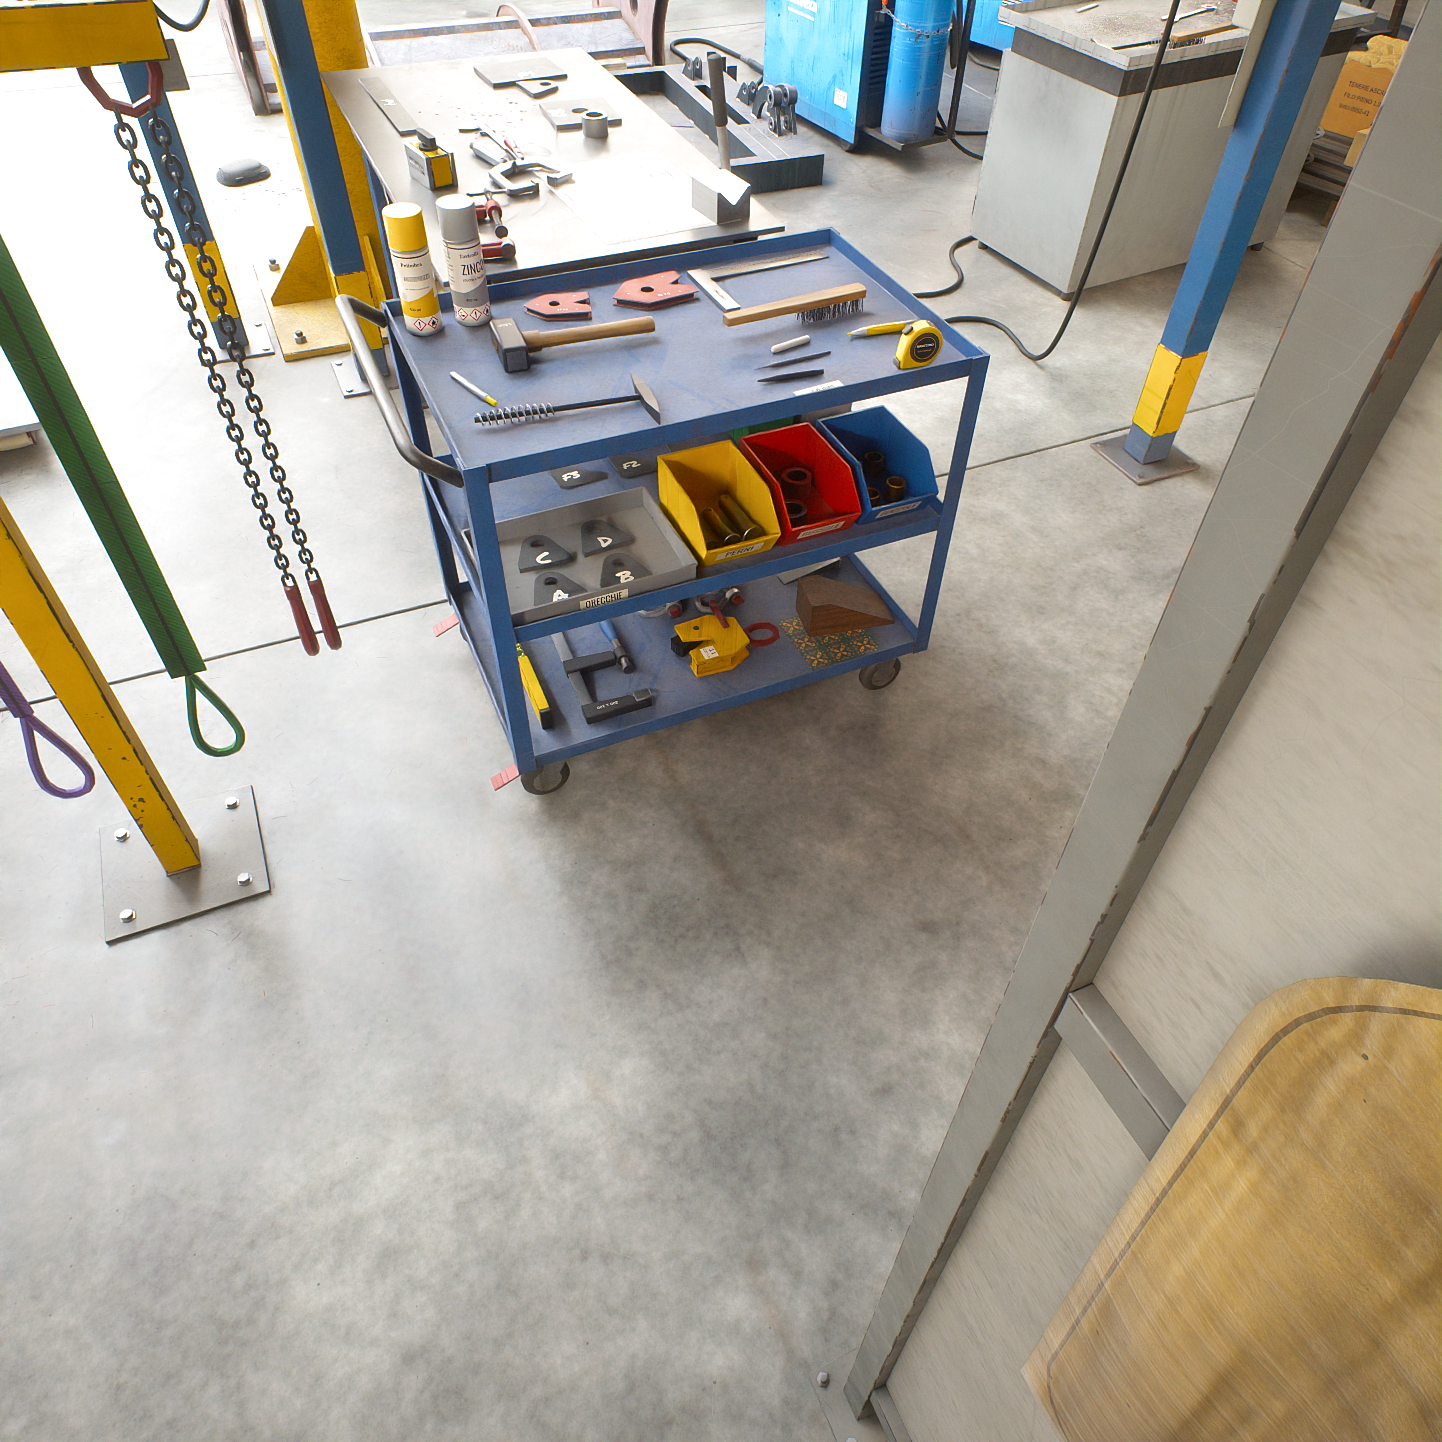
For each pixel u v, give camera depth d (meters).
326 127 2.800
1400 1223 0.410
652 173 2.339
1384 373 0.339
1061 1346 0.733
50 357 1.482
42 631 1.591
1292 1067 0.443
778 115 4.495
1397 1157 0.401
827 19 4.528
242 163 4.341
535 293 2.018
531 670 2.174
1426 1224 0.399
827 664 2.273
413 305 1.851
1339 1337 0.465
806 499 2.127
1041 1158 0.750
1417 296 0.321
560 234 2.111
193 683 1.919
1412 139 0.310
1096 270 3.728
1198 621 0.438
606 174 2.330
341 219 2.959
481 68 2.782
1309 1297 0.473
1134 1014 0.594
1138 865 0.532
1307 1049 0.432
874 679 2.364
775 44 4.881
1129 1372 0.647
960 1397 1.065
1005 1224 0.841
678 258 2.089
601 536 2.014
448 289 2.163
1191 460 3.053
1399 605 0.374
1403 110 0.310
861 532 2.061
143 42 1.233
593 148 2.437
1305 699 0.423
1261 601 0.406
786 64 4.864
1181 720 0.464
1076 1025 0.620
